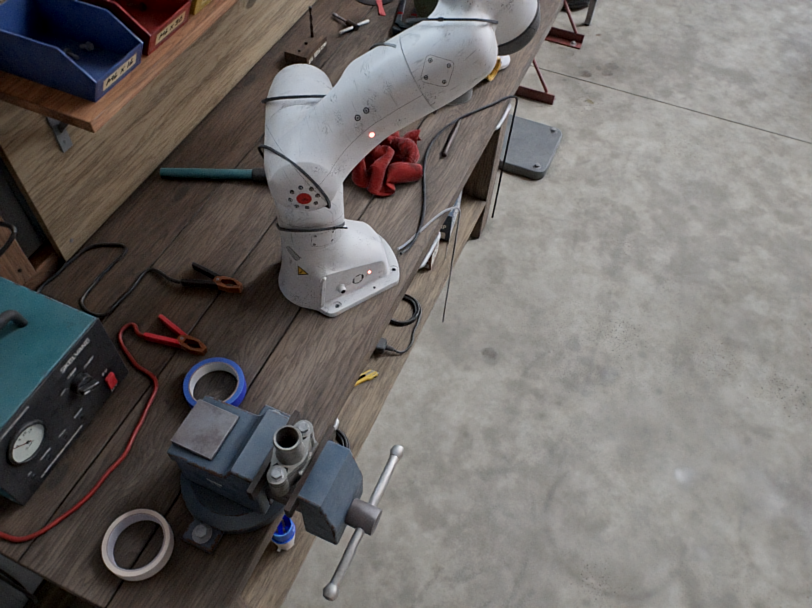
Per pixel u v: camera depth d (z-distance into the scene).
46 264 1.236
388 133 0.935
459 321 2.305
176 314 1.201
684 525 1.912
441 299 2.358
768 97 3.071
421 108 0.901
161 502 1.003
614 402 2.137
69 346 0.965
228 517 0.967
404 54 0.866
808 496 1.971
